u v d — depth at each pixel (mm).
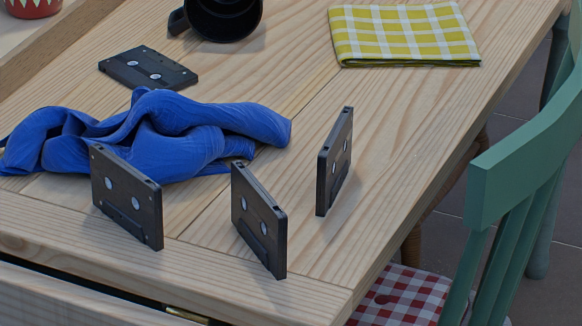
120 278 1113
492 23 1560
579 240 2509
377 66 1447
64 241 1138
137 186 1115
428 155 1283
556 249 2480
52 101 1363
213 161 1261
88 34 1507
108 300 1114
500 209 1091
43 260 1144
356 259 1126
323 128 1325
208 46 1485
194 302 1088
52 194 1205
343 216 1185
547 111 1135
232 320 1079
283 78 1420
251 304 1067
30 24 1507
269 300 1072
